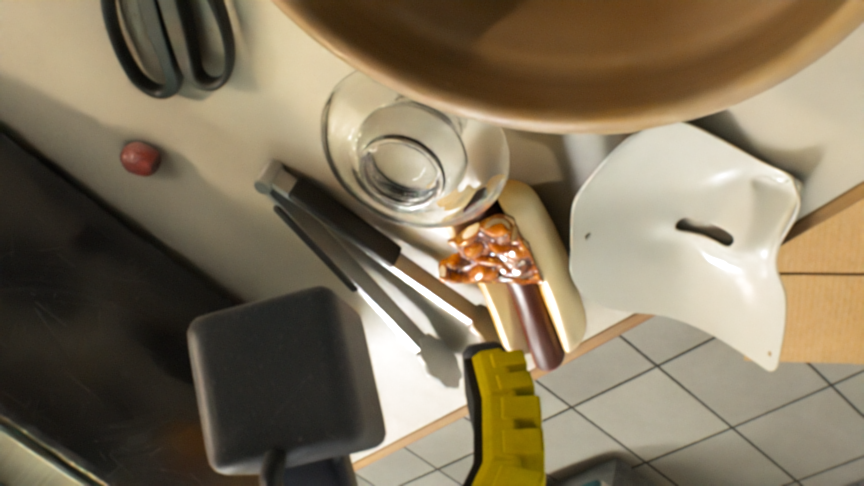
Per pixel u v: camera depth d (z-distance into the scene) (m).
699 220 0.508
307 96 0.531
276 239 0.634
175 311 0.640
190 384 0.618
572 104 0.337
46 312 0.575
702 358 1.923
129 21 0.530
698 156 0.470
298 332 0.120
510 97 0.344
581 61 0.350
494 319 0.559
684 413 2.076
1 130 0.643
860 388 1.838
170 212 0.649
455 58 0.358
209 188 0.617
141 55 0.547
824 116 0.434
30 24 0.556
